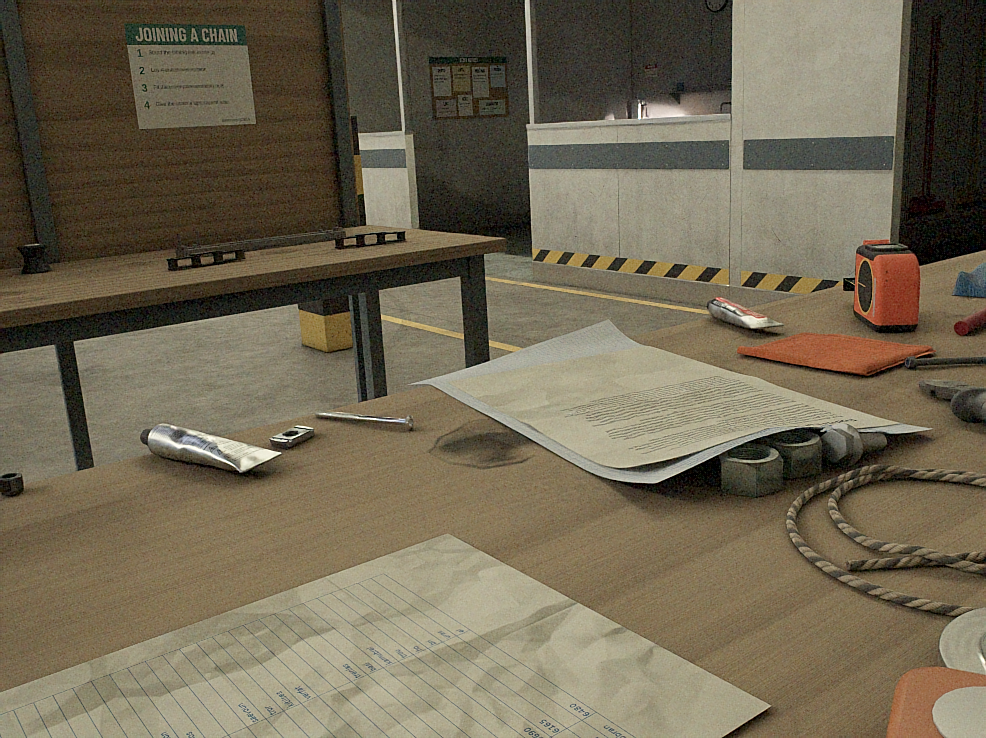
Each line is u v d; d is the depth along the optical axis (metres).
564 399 0.749
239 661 0.399
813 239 4.970
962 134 6.572
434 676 0.380
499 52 10.118
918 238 6.482
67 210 2.206
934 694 0.305
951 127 6.469
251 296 1.881
